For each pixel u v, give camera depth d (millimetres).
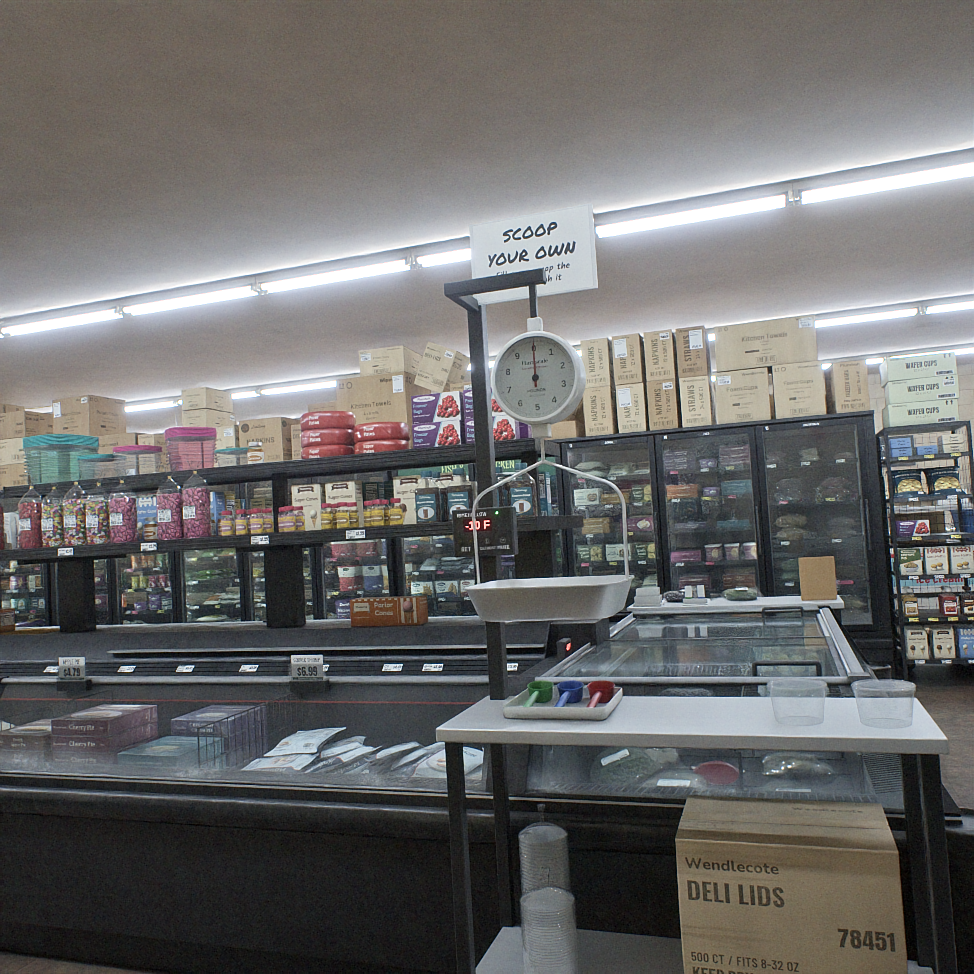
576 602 1787
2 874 2798
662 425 6976
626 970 1889
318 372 9729
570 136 4198
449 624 3312
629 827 2120
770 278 6942
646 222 5209
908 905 1941
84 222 4925
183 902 2574
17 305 6466
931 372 6202
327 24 3169
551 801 2211
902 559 6245
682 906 1728
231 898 2519
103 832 2661
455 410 3294
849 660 2387
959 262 6801
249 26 3153
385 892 2359
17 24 3061
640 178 4763
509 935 2083
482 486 2167
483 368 2175
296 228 5215
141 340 7767
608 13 3204
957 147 4597
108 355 8281
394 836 2326
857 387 6537
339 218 5094
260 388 10303
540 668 2837
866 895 1620
